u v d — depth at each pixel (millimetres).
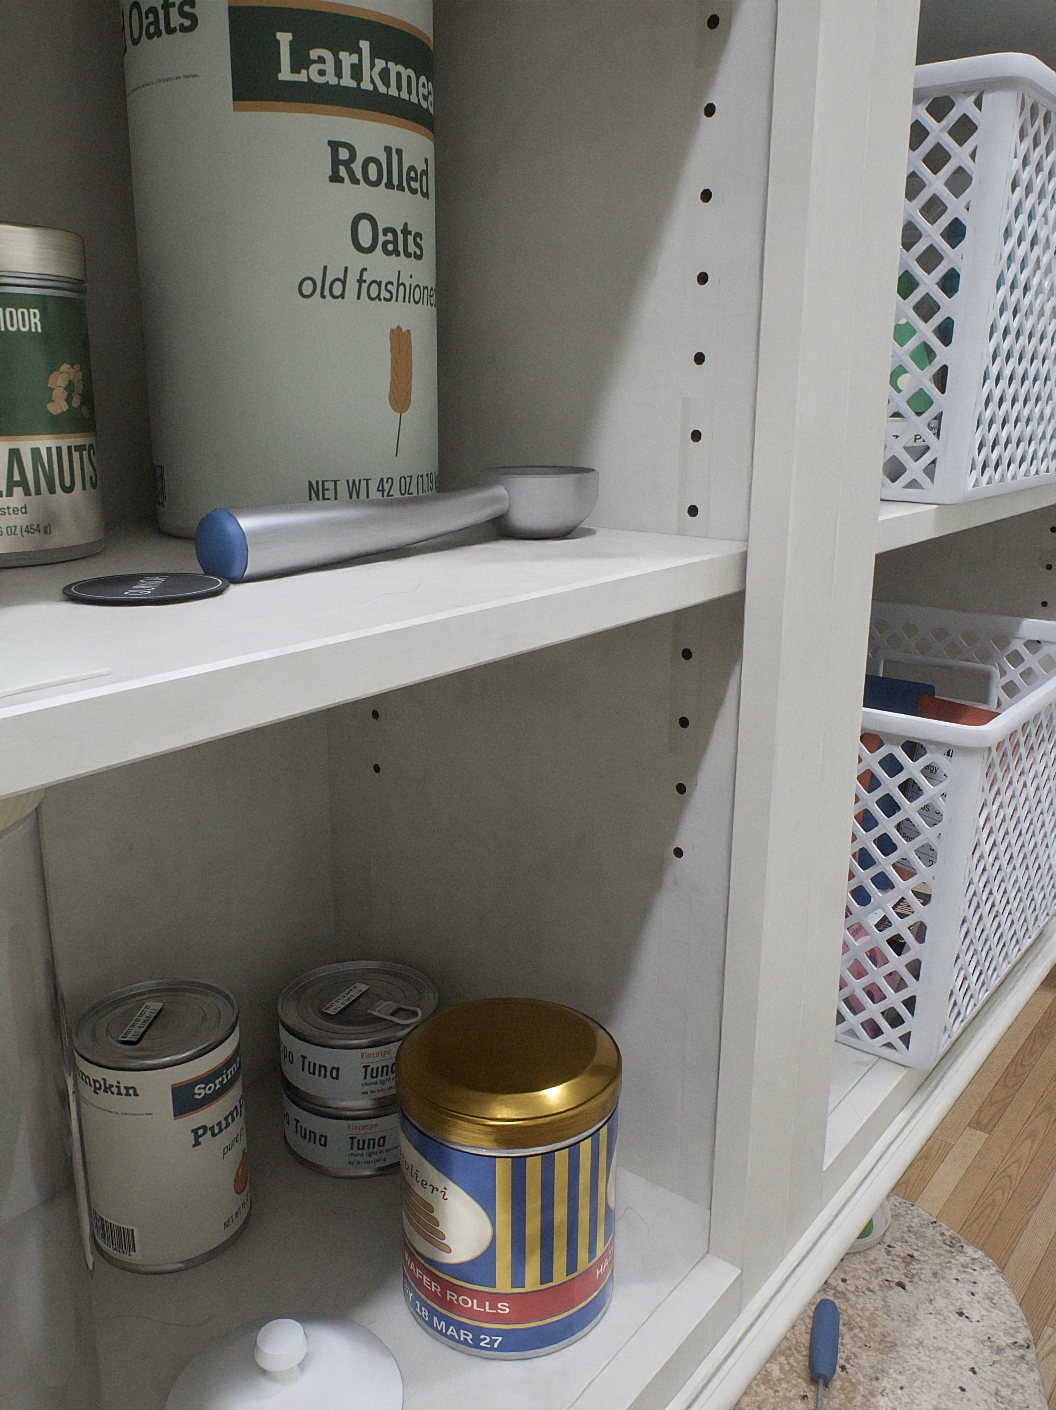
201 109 436
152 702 266
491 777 619
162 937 622
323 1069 595
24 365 403
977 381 629
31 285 400
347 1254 555
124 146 531
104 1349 499
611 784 571
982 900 712
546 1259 485
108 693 256
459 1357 496
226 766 637
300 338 456
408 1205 505
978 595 1044
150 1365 491
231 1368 461
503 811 619
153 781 601
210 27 428
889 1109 693
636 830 567
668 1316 520
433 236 498
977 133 591
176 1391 461
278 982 695
